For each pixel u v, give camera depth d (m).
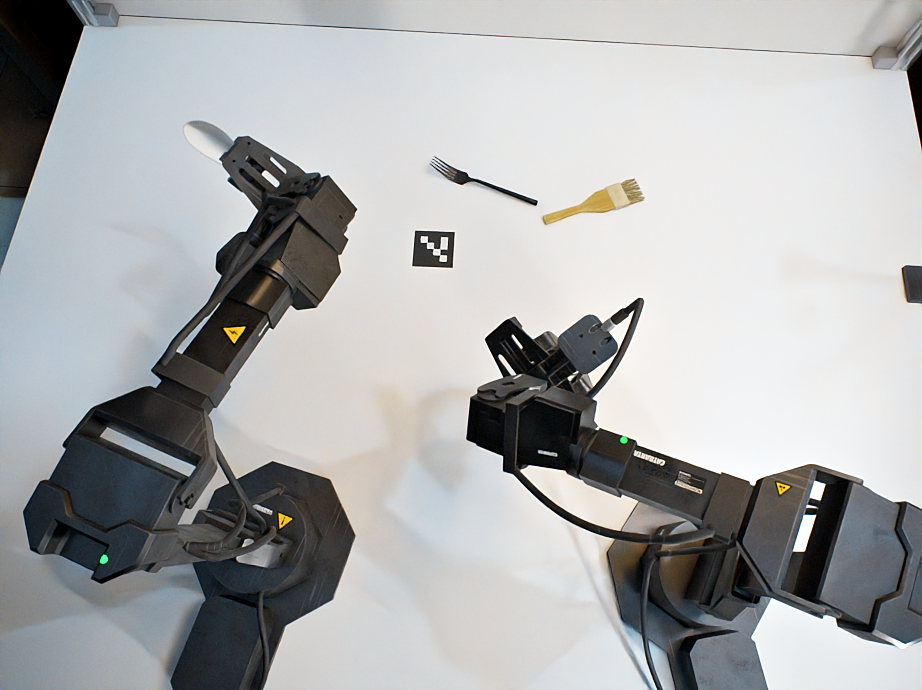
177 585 0.871
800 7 1.089
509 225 1.056
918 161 1.101
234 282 0.555
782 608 0.866
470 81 1.152
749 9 1.099
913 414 0.955
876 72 1.164
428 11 1.145
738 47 1.176
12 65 2.035
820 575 0.457
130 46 1.173
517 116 1.127
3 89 2.004
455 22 1.164
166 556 0.491
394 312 1.004
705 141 1.112
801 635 0.855
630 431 0.944
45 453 0.928
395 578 0.875
